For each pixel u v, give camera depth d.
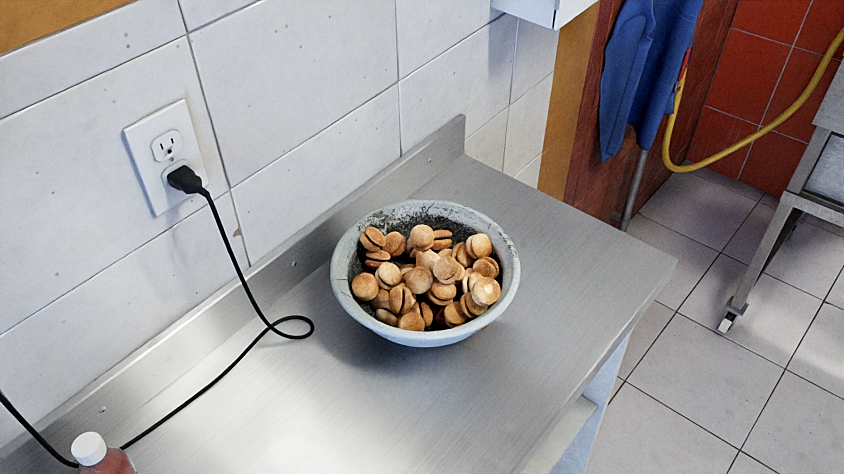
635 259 1.047
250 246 0.918
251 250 0.924
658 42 1.668
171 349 0.865
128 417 0.863
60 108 0.630
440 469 0.812
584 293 1.001
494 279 0.955
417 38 0.996
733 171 2.576
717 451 1.826
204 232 0.840
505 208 1.129
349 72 0.914
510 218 1.112
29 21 0.577
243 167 0.841
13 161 0.620
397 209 0.996
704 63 2.268
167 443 0.838
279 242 0.962
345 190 1.028
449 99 1.140
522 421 0.856
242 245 0.905
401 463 0.818
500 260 0.941
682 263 2.297
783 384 1.969
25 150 0.623
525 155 1.485
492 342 0.940
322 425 0.853
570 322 0.964
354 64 0.915
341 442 0.837
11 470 0.757
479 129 1.271
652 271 1.030
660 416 1.898
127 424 0.857
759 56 2.286
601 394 1.316
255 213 0.896
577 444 1.470
